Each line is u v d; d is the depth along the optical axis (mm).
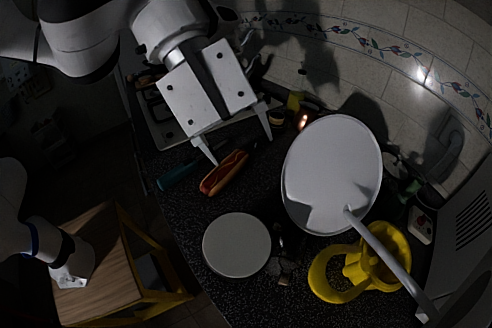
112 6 77
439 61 172
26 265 464
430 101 242
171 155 412
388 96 349
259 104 183
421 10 138
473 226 94
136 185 1380
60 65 101
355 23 318
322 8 366
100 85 1506
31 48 62
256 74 775
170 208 306
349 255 227
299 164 229
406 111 318
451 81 164
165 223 1154
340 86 471
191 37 132
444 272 114
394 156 349
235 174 351
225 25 160
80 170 1436
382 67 326
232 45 515
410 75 265
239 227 192
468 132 151
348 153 229
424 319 86
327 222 241
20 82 533
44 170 1345
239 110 187
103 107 1693
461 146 179
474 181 138
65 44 71
